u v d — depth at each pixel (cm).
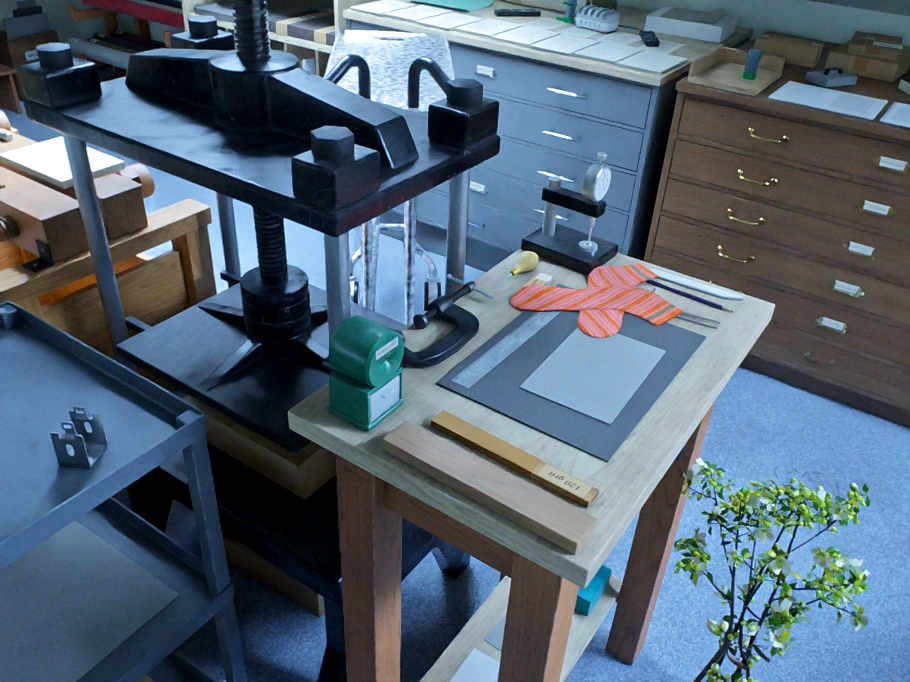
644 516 149.0
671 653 173.7
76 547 128.3
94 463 97.8
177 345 149.4
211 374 141.1
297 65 122.1
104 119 123.3
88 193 138.4
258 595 180.9
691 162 242.9
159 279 171.9
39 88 125.2
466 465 89.4
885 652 176.6
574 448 95.5
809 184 226.0
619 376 107.4
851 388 245.6
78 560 126.1
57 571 124.2
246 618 175.7
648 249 264.2
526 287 124.6
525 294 123.8
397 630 126.2
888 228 219.2
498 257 306.1
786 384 260.0
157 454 97.5
